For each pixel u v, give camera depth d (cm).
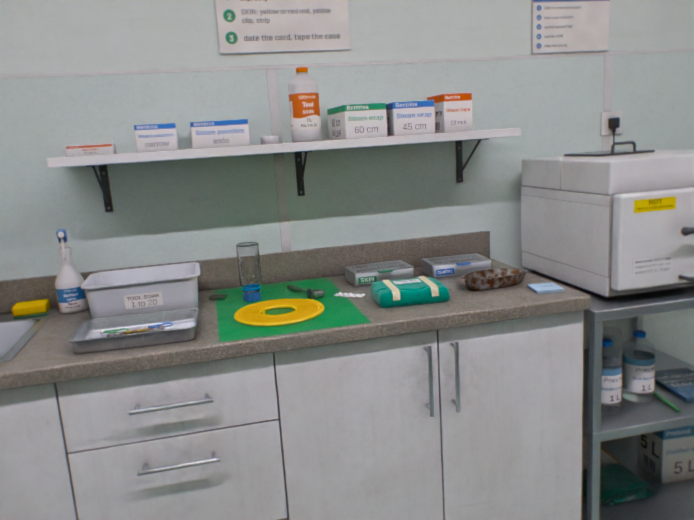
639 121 226.4
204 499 151.6
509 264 225.0
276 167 199.1
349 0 195.0
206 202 196.2
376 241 211.7
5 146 180.3
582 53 216.2
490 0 205.4
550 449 172.4
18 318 177.1
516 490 172.3
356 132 179.3
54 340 154.4
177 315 162.4
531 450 171.0
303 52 194.7
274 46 191.4
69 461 142.3
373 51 199.6
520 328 163.1
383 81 202.1
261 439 152.1
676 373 206.2
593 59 217.7
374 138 179.4
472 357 161.4
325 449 156.6
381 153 206.4
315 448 155.9
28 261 187.4
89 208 188.6
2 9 173.9
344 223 207.9
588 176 174.8
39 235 186.8
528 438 170.1
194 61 187.8
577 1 211.4
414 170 210.1
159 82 186.6
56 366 135.5
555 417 170.8
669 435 201.7
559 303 161.5
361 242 210.5
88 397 140.6
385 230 211.7
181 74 187.6
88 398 140.6
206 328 156.0
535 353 165.6
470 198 216.7
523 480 172.3
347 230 208.6
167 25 184.3
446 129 191.4
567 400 170.7
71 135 183.7
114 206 190.1
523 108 215.1
